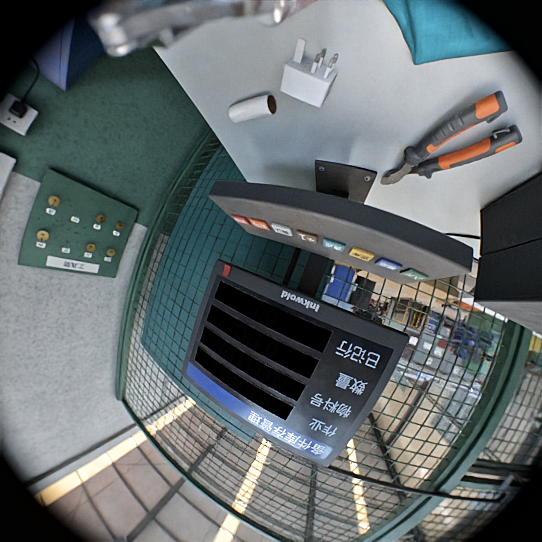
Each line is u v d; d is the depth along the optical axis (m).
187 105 0.493
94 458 0.372
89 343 0.454
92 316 0.462
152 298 0.652
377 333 0.188
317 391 0.197
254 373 0.228
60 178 0.227
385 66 0.066
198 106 0.176
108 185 0.391
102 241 0.436
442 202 0.175
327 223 0.146
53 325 0.302
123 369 0.586
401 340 0.175
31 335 0.222
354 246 0.170
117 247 0.506
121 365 0.590
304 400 0.200
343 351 0.198
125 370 0.598
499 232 0.097
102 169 0.346
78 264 0.365
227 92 0.146
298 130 0.189
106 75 0.180
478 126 0.060
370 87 0.092
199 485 0.364
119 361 0.585
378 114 0.116
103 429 0.489
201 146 0.630
